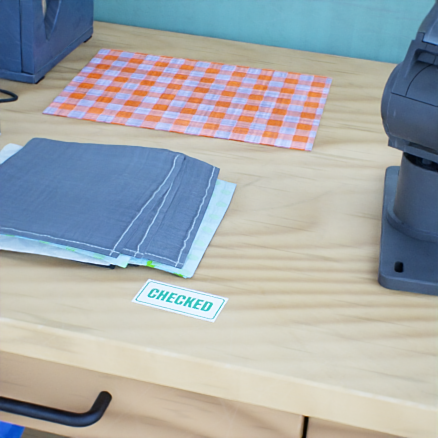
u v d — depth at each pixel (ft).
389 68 3.689
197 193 2.680
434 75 2.338
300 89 3.440
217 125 3.135
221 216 2.624
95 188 2.610
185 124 3.127
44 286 2.303
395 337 2.210
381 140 3.124
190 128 3.103
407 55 2.366
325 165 2.945
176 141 3.028
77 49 3.668
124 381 2.294
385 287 2.381
